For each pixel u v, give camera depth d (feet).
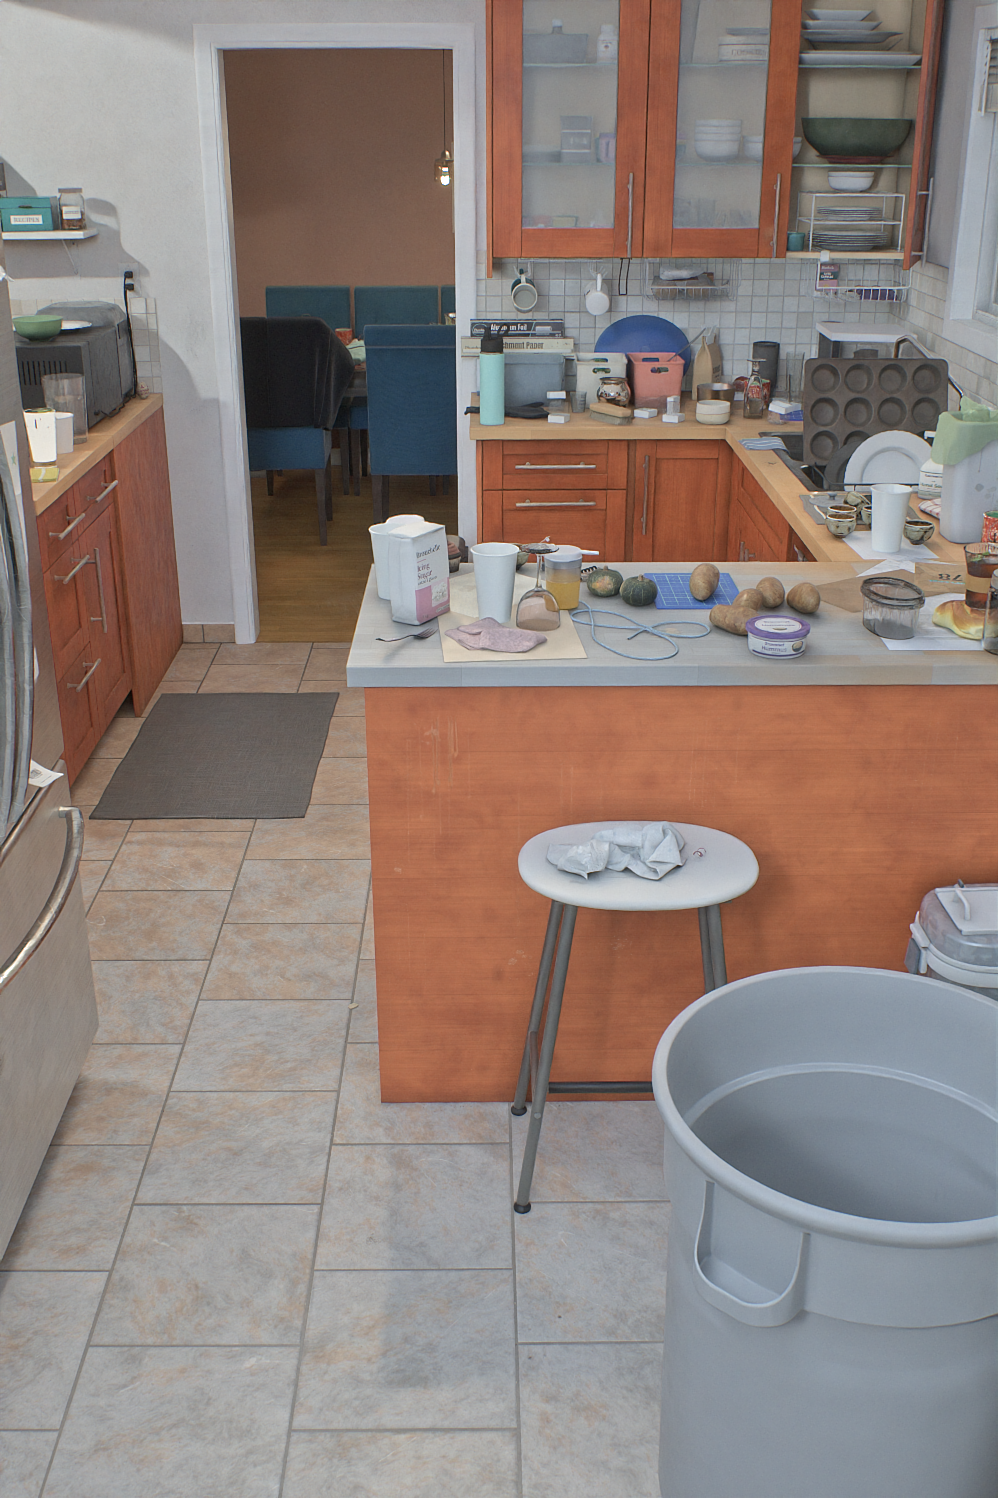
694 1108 6.618
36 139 15.884
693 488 15.368
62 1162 9.085
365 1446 7.124
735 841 8.519
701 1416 6.155
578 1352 7.678
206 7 15.402
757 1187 5.380
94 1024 9.734
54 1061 8.822
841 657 8.573
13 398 8.107
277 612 19.248
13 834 8.161
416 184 25.614
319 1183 8.915
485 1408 7.339
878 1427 5.659
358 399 24.977
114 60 15.589
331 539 22.588
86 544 13.881
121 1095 9.717
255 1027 10.454
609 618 9.242
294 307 25.339
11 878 8.048
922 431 13.062
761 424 15.136
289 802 13.839
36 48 15.531
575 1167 9.052
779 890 9.057
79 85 15.680
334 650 17.871
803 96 15.771
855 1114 6.964
